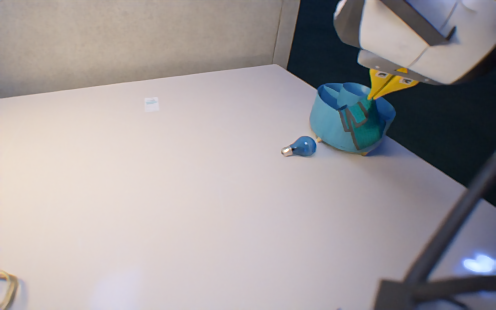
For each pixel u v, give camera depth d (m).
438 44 0.229
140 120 0.825
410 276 0.089
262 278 0.403
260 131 0.785
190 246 0.454
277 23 1.277
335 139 0.666
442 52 0.233
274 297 0.376
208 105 0.920
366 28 0.277
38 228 0.470
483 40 0.210
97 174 0.609
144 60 1.152
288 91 1.031
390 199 0.545
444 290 0.073
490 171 0.089
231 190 0.577
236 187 0.585
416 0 0.243
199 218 0.509
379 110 0.720
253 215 0.516
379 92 0.513
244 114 0.871
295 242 0.461
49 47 0.992
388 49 0.273
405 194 0.557
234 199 0.554
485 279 0.064
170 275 0.406
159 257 0.434
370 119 0.566
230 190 0.577
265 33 1.284
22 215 0.493
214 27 1.181
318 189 0.577
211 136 0.759
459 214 0.089
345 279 0.397
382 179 0.601
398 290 0.087
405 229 0.477
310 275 0.405
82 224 0.485
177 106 0.910
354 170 0.631
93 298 0.369
